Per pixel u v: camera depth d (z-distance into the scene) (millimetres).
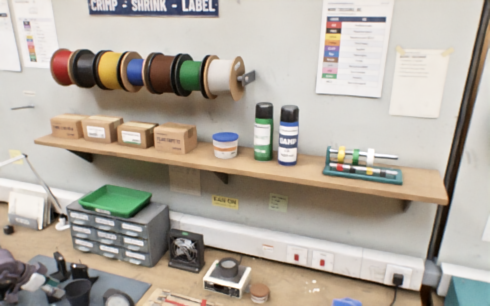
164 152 1394
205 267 1523
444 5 1085
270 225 1546
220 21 1318
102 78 1366
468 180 1230
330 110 1299
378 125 1263
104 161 1726
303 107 1327
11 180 1979
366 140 1294
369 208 1377
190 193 1623
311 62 1264
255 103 1382
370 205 1372
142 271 1497
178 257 1541
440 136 1211
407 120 1227
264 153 1296
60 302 1331
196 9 1329
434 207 1297
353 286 1422
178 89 1278
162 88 1312
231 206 1577
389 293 1388
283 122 1225
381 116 1250
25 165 1914
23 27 1611
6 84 1762
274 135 1401
